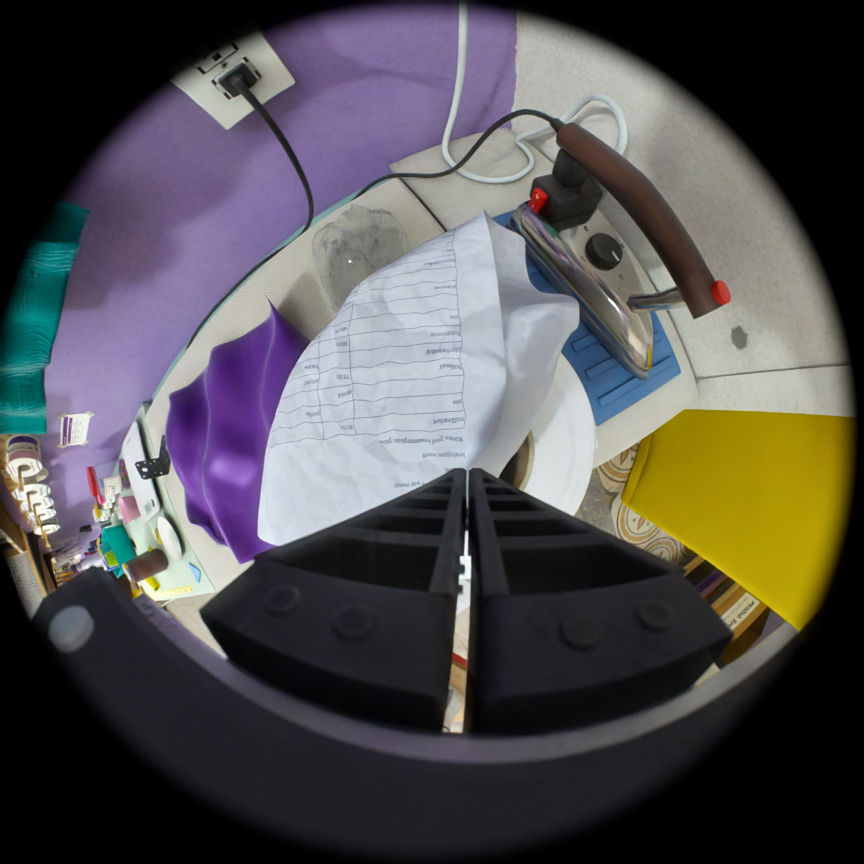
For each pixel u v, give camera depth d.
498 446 0.110
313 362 0.114
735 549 0.313
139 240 0.125
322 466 0.119
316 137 0.150
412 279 0.109
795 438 0.184
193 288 0.253
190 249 0.194
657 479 0.756
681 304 0.103
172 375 0.302
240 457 0.263
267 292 0.254
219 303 0.300
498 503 0.059
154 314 0.233
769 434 0.277
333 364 0.113
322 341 0.113
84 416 0.230
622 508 0.982
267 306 0.256
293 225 0.268
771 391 0.093
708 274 0.072
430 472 0.118
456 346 0.108
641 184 0.071
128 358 0.250
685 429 0.653
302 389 0.115
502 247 0.155
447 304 0.107
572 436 0.116
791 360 0.061
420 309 0.109
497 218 0.209
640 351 0.170
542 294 0.124
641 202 0.079
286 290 0.249
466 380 0.109
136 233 0.114
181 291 0.241
